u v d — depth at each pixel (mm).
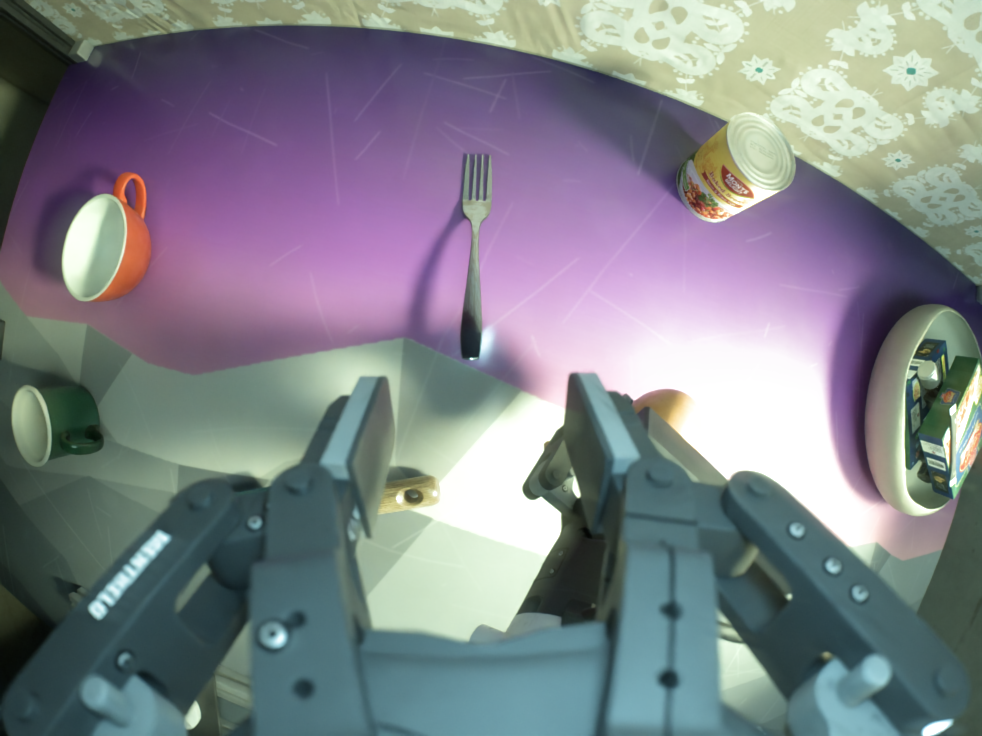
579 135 383
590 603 153
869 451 369
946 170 264
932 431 306
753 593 64
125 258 297
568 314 384
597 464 82
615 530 74
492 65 378
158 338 365
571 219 383
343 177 373
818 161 383
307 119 370
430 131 376
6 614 791
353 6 334
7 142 706
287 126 369
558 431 257
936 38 144
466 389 381
